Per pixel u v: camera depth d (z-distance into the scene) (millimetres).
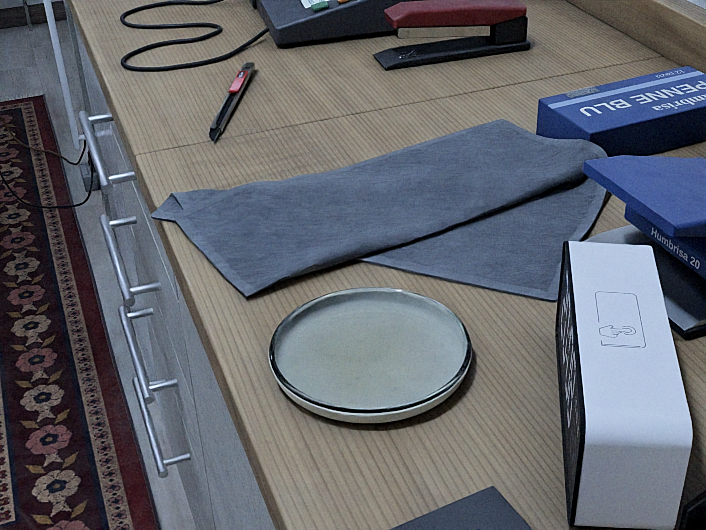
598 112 802
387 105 911
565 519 490
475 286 660
